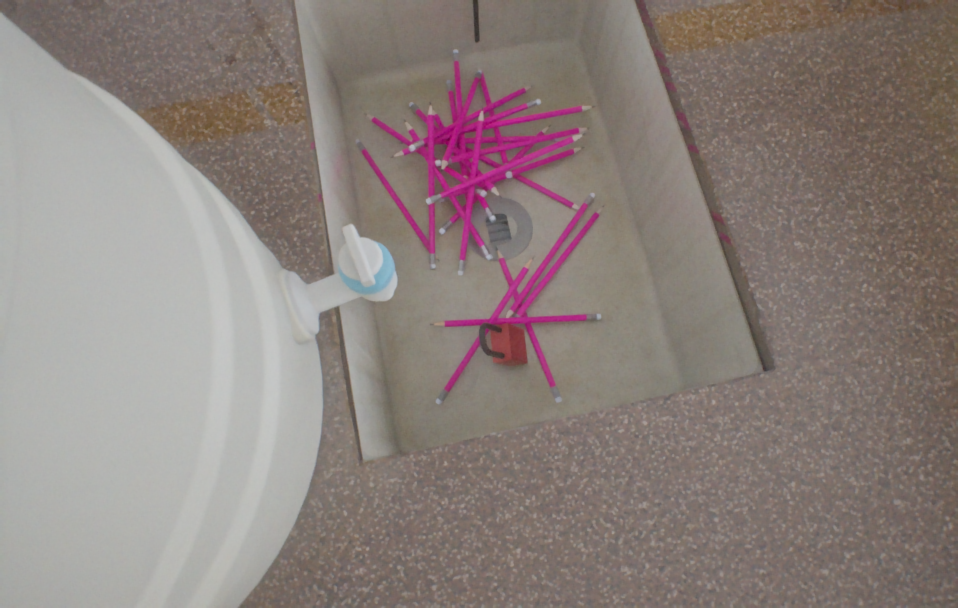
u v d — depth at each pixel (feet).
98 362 0.539
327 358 1.332
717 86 1.539
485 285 2.127
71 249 0.521
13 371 0.445
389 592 1.197
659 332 2.058
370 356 1.768
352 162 2.208
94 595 0.591
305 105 1.530
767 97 1.531
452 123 2.308
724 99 1.528
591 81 2.303
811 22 1.599
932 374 1.328
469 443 1.281
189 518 0.719
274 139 1.489
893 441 1.285
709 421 1.296
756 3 1.616
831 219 1.434
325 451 1.275
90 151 0.610
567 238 2.176
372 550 1.219
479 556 1.217
